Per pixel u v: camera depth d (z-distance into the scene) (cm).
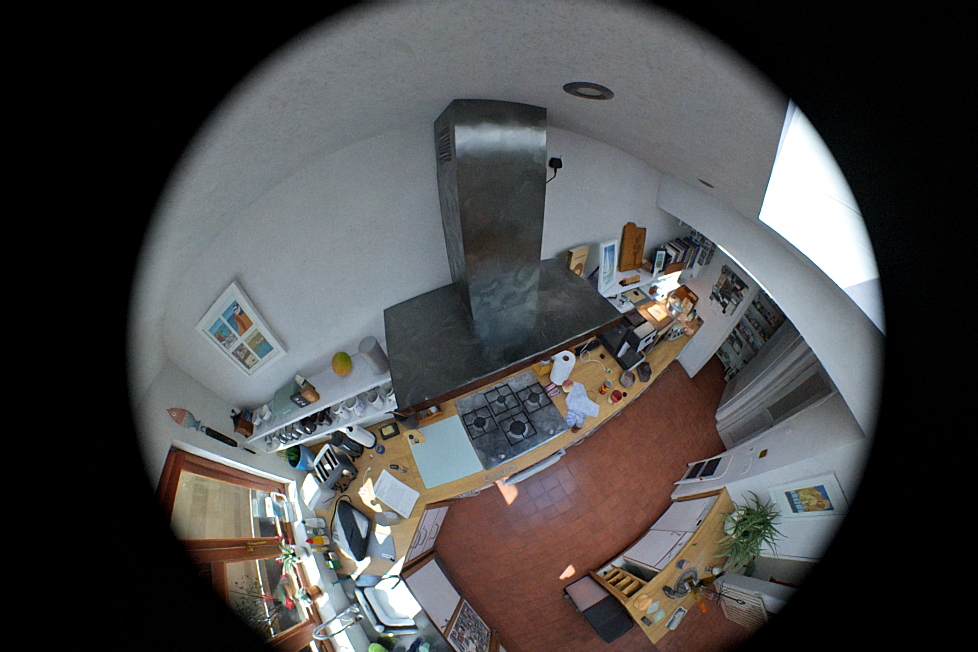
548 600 80.6
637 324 134.6
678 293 207.0
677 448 178.3
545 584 97.0
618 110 13.8
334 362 65.4
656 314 152.8
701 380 235.3
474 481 106.3
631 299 129.7
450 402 138.3
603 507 152.6
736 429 136.2
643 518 132.2
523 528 146.5
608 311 71.0
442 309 71.4
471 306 62.9
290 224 27.4
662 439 190.6
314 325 58.0
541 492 171.4
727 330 154.2
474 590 92.3
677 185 62.8
